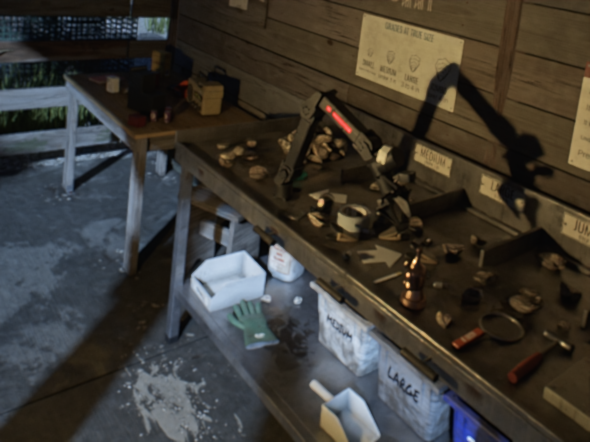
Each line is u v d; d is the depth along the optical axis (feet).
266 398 6.734
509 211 7.133
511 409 4.225
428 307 5.294
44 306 9.021
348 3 9.597
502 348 4.873
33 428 6.932
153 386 7.781
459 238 6.762
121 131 10.168
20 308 8.907
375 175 6.183
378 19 9.069
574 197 6.706
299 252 6.101
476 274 5.811
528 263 6.410
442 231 6.875
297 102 10.608
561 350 4.948
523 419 4.148
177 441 7.012
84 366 7.960
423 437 6.401
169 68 13.246
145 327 8.862
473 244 6.613
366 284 5.519
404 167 8.418
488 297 5.575
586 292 5.989
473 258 6.254
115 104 11.000
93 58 13.975
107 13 13.995
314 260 5.915
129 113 10.619
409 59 8.587
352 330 7.209
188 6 13.773
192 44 13.615
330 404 6.475
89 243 10.851
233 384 7.997
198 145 8.336
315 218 6.449
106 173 13.775
